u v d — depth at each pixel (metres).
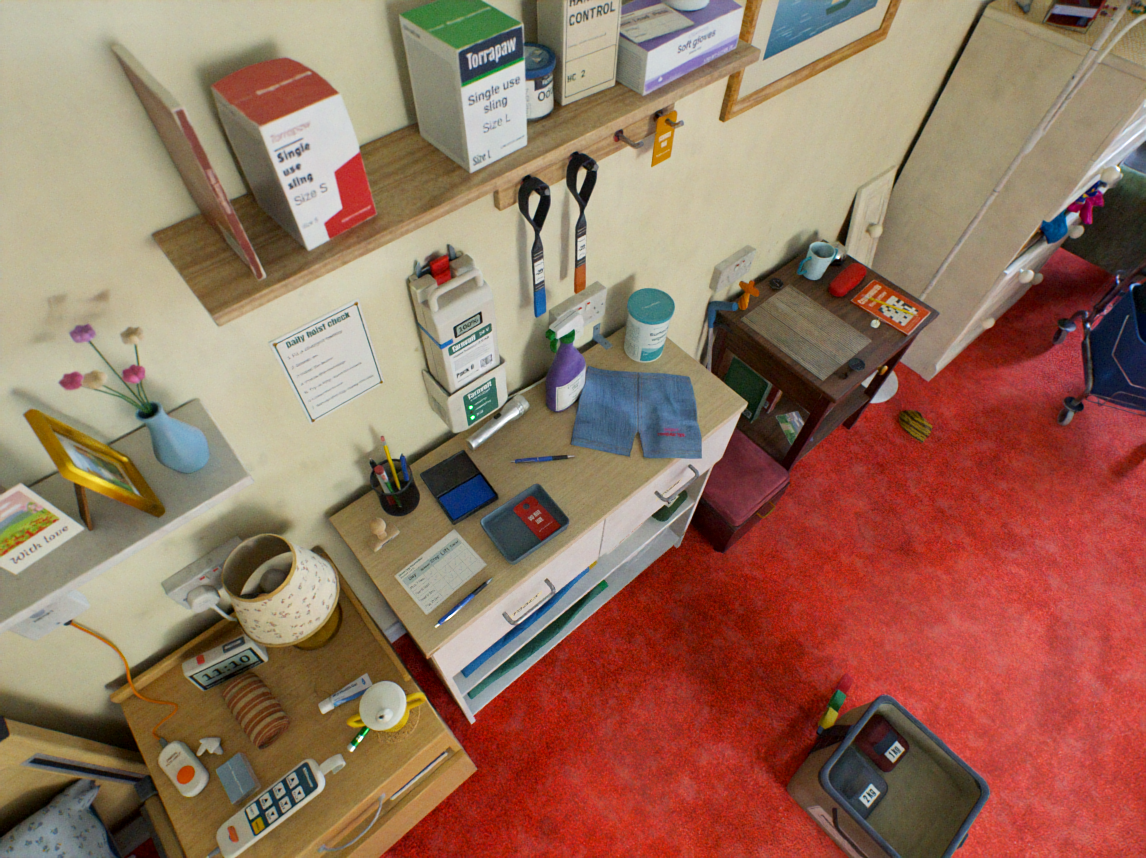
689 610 2.087
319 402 1.114
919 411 2.540
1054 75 1.777
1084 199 2.227
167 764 1.166
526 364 1.486
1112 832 1.758
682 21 0.915
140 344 0.830
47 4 0.565
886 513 2.289
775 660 2.002
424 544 1.296
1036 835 1.752
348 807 1.153
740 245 1.825
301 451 1.171
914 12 1.602
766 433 2.222
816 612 2.088
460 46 0.699
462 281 1.051
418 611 1.220
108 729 1.344
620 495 1.362
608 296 1.528
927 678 1.977
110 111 0.646
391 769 1.187
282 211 0.717
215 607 1.230
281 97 0.640
